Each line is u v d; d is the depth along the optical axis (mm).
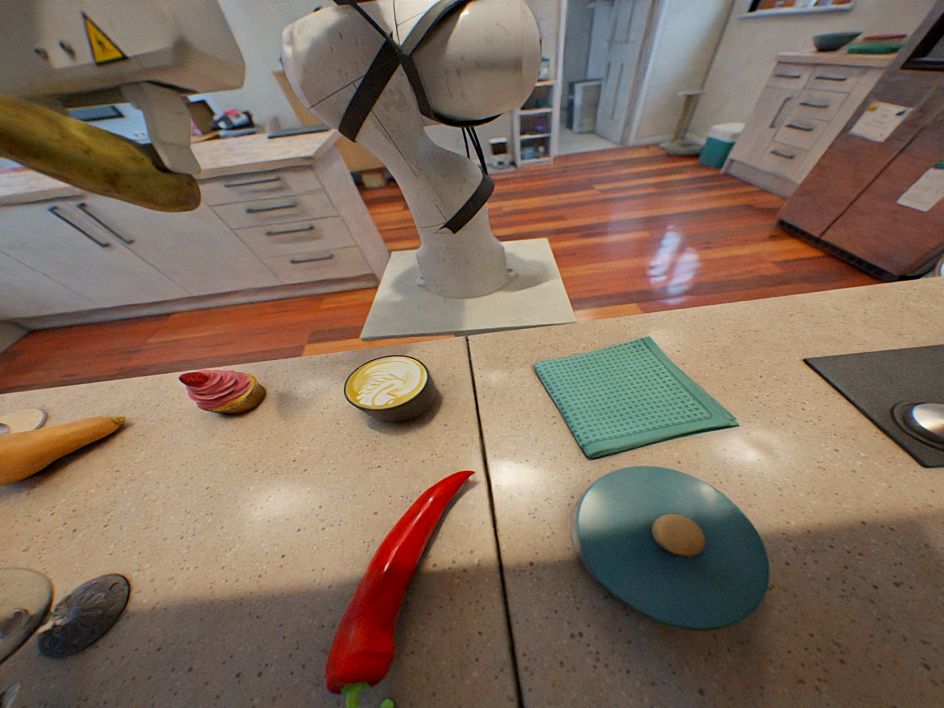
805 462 277
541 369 370
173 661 222
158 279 1826
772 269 1830
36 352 1933
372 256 1940
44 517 306
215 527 285
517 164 3669
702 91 3146
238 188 1443
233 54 160
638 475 223
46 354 1909
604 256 2101
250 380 373
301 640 224
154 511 300
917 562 222
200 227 1584
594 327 423
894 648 195
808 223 1924
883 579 218
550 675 200
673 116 3564
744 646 201
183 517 294
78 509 309
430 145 391
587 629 214
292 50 294
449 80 304
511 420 334
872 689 184
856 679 187
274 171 1398
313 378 405
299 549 265
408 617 227
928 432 273
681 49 3067
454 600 232
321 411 366
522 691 198
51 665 227
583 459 297
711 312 422
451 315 526
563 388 343
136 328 2017
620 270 1968
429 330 504
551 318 497
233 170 1362
